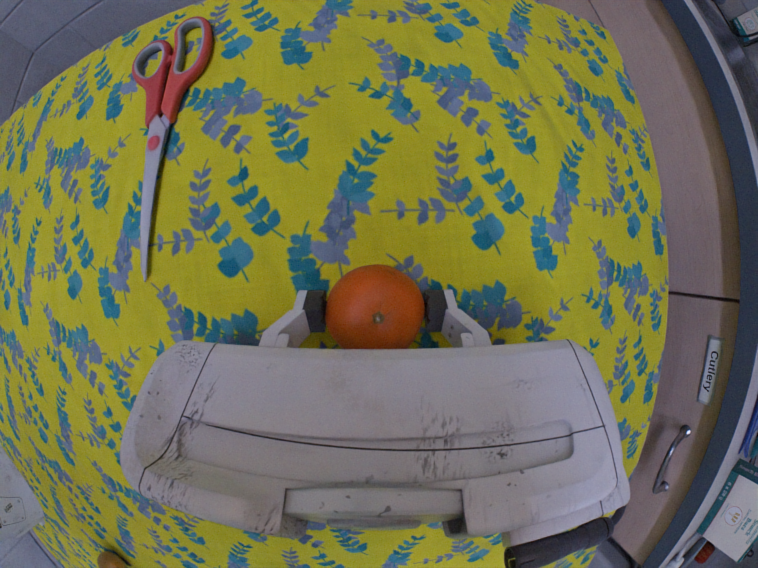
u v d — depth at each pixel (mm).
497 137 177
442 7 167
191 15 147
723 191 163
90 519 159
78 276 152
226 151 161
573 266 188
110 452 161
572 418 84
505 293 184
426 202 175
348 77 165
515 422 86
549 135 181
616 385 202
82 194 149
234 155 162
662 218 199
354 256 173
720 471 129
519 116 178
